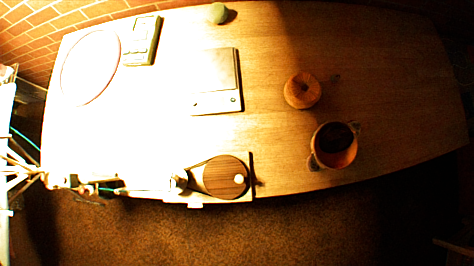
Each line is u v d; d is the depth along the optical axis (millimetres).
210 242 1146
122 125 527
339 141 486
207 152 508
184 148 510
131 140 515
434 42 623
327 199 1228
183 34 613
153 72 575
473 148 973
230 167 465
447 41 773
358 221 1165
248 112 538
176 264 1083
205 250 1127
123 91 558
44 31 574
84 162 490
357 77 568
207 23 624
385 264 1024
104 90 559
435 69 583
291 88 494
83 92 558
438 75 575
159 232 1157
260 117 534
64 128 520
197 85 533
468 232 817
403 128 519
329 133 482
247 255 1118
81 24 616
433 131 511
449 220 1069
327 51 594
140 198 1228
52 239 1037
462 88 687
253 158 503
